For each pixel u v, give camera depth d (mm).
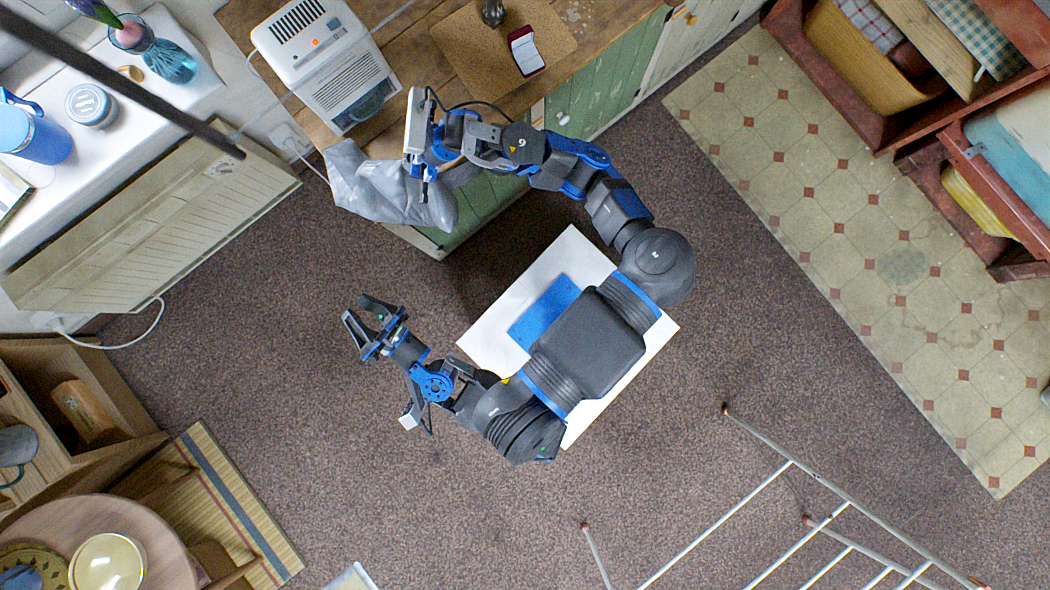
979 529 1964
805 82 2101
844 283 2036
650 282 815
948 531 1964
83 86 1089
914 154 1960
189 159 1481
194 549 1826
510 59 1237
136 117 1121
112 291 1663
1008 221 1821
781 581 1951
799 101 2095
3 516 1570
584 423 1536
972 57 1624
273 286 2044
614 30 1248
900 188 2066
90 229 1466
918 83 2059
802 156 2077
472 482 1983
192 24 1248
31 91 1129
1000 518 1967
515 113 1232
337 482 1984
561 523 1970
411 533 1969
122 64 1130
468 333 1558
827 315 2030
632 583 1952
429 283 2043
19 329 1745
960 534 1963
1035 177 1651
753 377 2011
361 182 1117
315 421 2002
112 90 353
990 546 1960
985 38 1540
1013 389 2002
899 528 1965
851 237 2051
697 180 2073
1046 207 1688
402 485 1983
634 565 1957
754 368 2014
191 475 1932
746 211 2063
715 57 2110
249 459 1992
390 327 1025
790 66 2107
